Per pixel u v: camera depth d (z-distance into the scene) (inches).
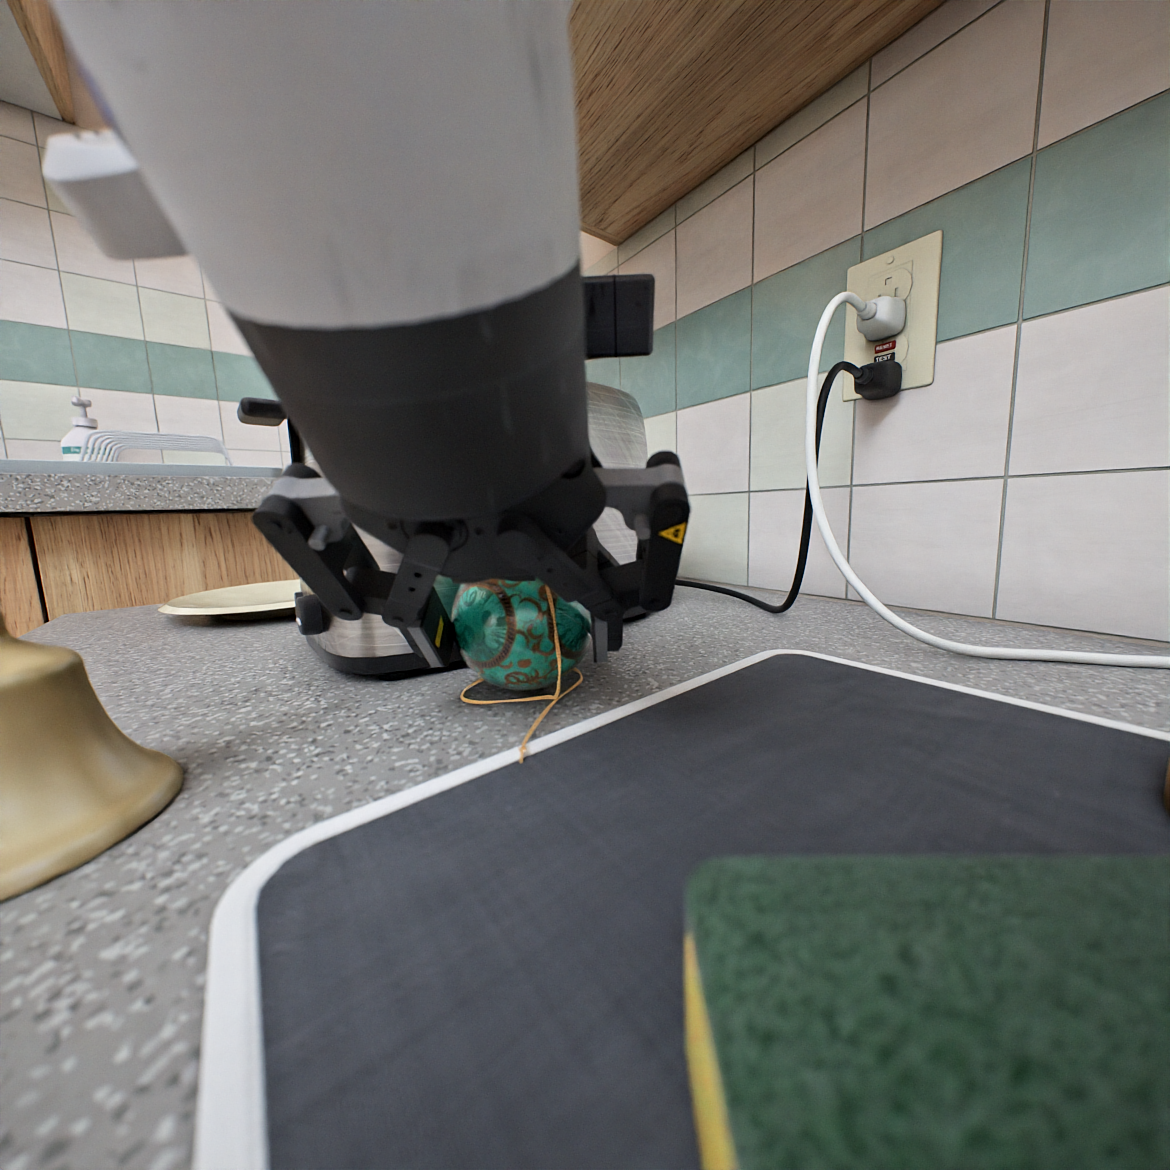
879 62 14.49
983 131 12.72
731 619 14.90
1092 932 2.42
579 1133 2.62
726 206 19.29
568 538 5.86
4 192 32.41
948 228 13.54
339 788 6.22
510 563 6.21
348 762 6.87
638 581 7.00
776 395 18.36
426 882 4.44
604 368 26.65
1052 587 12.54
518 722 8.02
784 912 2.59
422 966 3.62
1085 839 4.75
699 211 20.38
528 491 4.31
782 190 17.34
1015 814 5.16
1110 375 11.33
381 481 3.85
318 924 4.02
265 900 4.29
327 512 5.79
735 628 13.79
